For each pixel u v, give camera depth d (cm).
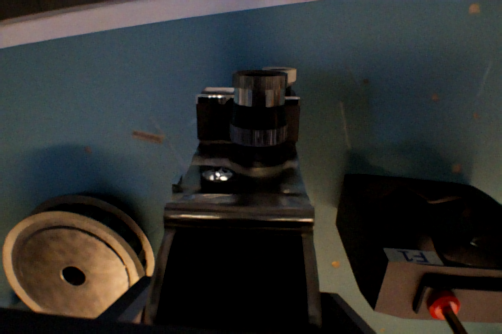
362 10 16.4
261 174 12.3
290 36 17.0
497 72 17.3
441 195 19.3
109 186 20.2
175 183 11.0
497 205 17.3
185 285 8.2
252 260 8.7
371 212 17.3
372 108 18.2
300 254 8.8
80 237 17.8
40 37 17.3
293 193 11.0
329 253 21.7
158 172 19.8
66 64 17.6
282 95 12.1
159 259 8.6
